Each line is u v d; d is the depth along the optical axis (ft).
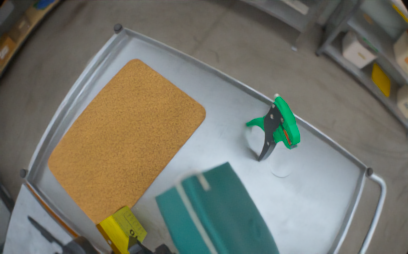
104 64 1.593
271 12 4.434
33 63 4.674
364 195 4.218
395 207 4.134
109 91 1.518
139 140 1.438
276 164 1.462
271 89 4.766
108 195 1.327
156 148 1.431
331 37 4.300
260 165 1.455
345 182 1.450
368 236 1.191
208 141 1.478
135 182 1.364
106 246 1.241
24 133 4.135
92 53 4.791
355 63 4.703
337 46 4.880
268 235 0.612
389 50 3.580
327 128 4.614
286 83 4.839
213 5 5.384
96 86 1.540
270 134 1.152
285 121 0.947
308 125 1.475
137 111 1.489
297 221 1.360
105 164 1.380
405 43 3.004
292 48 5.112
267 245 0.565
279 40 5.185
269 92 4.742
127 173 1.376
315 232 1.339
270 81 4.819
